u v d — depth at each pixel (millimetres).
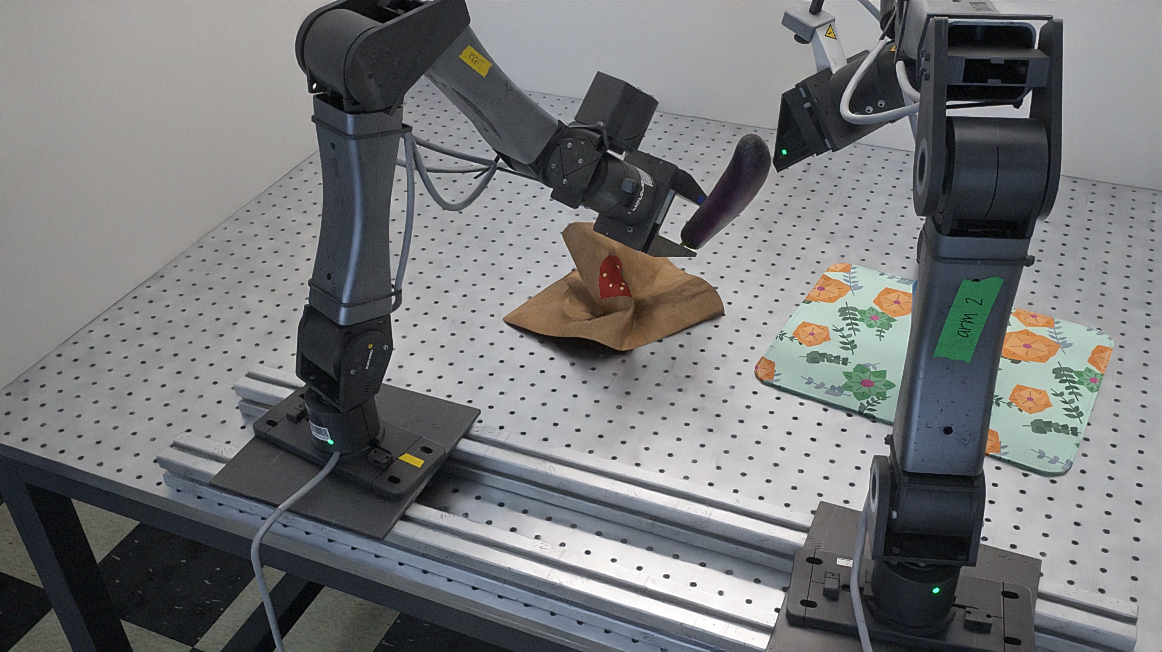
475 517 1073
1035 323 1293
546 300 1338
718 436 1157
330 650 2004
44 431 1193
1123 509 1059
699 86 1731
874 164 1623
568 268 1422
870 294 1350
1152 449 1124
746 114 1725
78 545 1335
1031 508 1063
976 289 745
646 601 934
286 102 1611
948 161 712
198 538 1147
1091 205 1513
